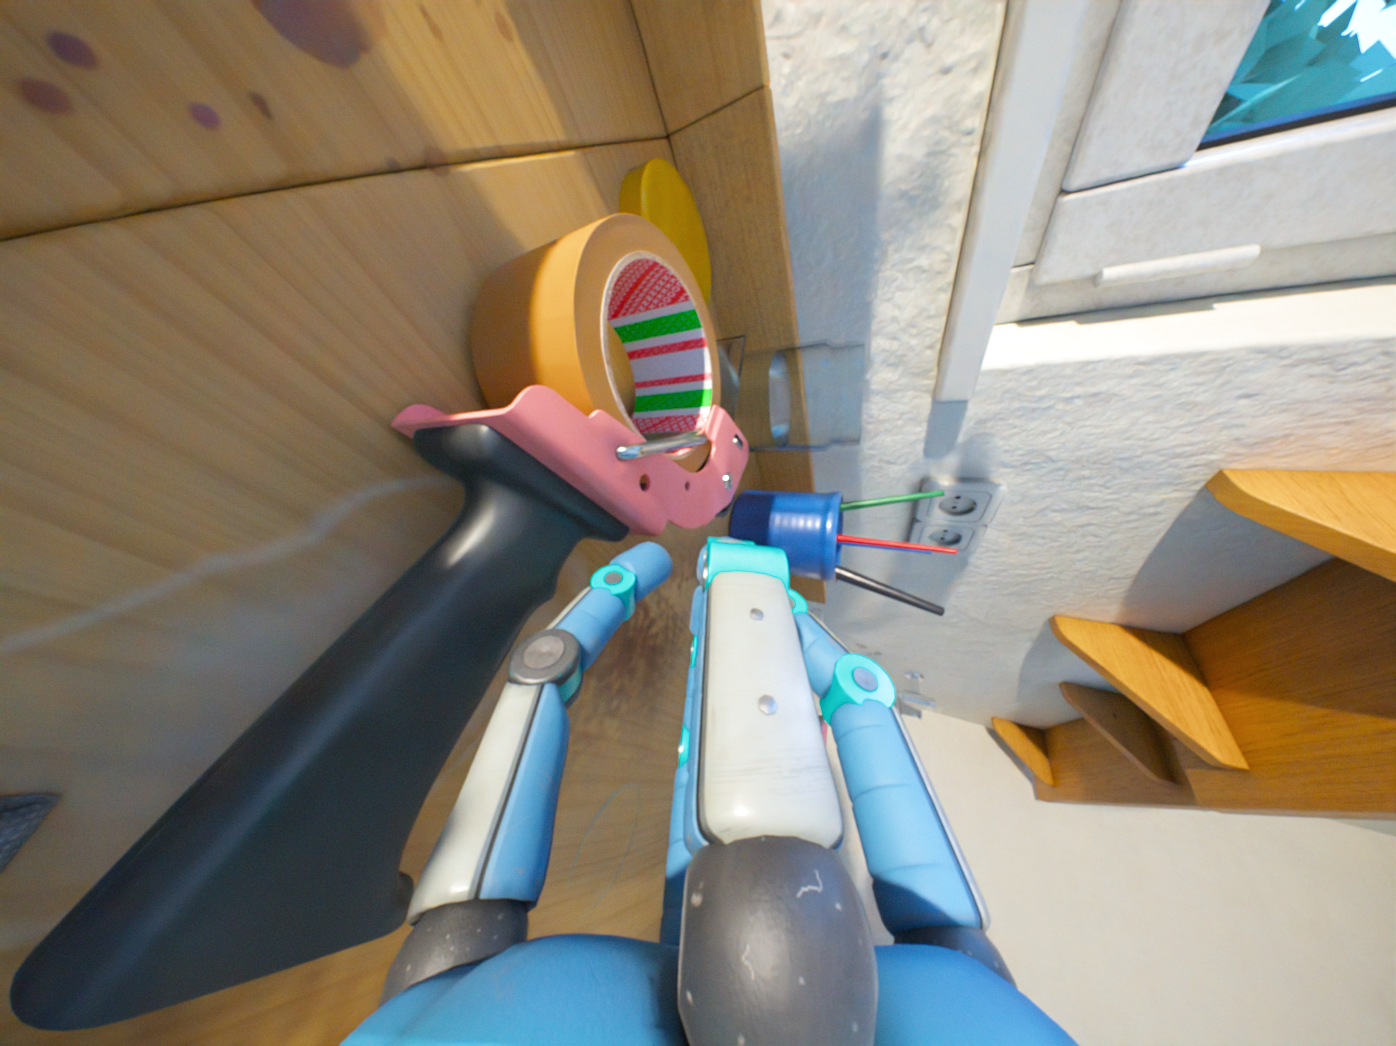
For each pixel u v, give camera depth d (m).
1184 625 0.427
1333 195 0.182
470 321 0.112
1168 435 0.266
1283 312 0.216
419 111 0.095
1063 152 0.218
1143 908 0.774
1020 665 0.668
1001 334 0.295
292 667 0.079
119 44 0.054
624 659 0.196
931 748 1.095
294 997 0.080
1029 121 0.164
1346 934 0.668
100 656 0.057
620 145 0.171
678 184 0.196
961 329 0.244
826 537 0.293
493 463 0.076
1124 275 0.234
